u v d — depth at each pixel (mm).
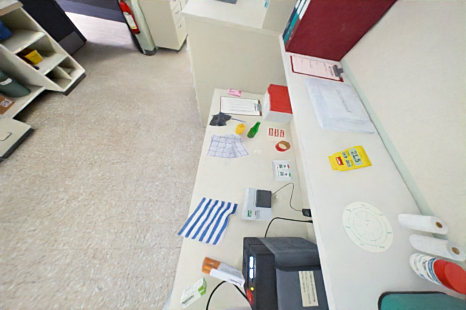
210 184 782
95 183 1444
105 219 1316
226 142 922
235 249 657
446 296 266
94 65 2225
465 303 248
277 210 773
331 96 490
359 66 600
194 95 2267
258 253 482
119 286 1125
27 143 1520
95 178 1466
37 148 1513
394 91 462
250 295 461
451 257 268
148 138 1778
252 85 1167
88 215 1309
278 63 970
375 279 275
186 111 2084
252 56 928
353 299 254
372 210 341
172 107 2077
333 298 251
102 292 1095
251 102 1148
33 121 1645
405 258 303
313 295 446
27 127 1488
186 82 2382
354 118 452
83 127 1708
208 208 712
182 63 2608
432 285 286
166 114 2000
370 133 477
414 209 365
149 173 1577
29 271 1086
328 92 499
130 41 2670
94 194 1397
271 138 1006
